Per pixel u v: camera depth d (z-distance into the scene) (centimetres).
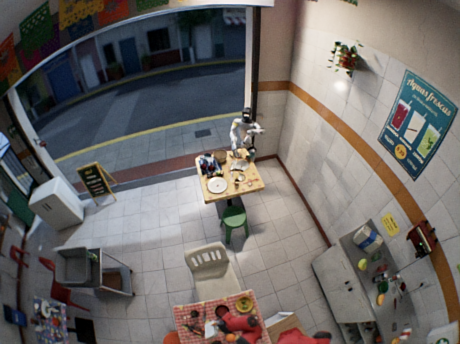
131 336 134.8
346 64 112.4
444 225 56.7
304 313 160.4
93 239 224.6
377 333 88.2
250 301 120.1
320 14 125.4
